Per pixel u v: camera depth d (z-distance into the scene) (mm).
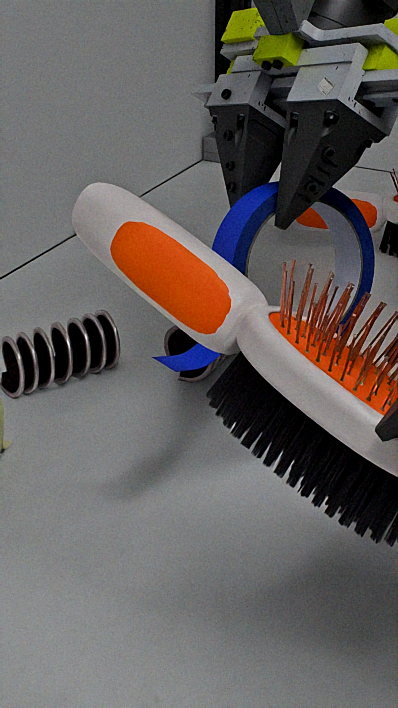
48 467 683
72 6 945
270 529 627
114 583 585
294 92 579
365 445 426
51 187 977
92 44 985
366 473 447
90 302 897
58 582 586
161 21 1083
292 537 621
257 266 963
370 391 432
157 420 733
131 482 669
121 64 1035
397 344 458
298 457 461
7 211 927
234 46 646
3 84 884
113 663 533
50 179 973
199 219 1064
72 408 747
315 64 572
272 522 633
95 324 774
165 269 495
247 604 570
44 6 910
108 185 527
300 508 645
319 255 985
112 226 513
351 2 584
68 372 761
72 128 986
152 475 675
